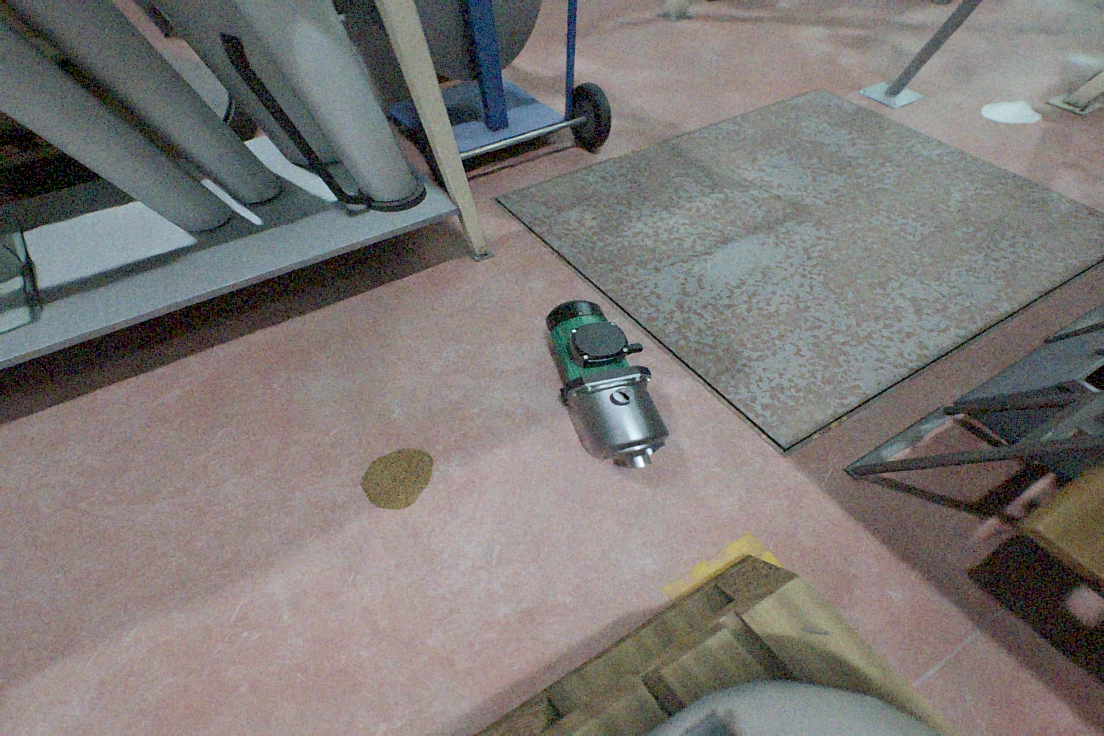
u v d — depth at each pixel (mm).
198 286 675
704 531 652
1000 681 553
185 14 558
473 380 795
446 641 580
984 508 667
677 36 1540
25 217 765
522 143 1196
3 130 837
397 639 582
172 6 550
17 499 686
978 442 723
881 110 1271
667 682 448
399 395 779
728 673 451
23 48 458
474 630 587
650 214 1029
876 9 1649
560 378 796
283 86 674
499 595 609
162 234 739
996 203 1040
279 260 704
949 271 924
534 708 515
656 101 1308
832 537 646
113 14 489
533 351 828
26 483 699
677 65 1426
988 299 882
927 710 434
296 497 684
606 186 1087
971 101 1293
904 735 310
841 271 927
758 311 871
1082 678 554
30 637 586
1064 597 602
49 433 745
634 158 1149
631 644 560
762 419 745
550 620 592
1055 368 660
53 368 816
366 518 666
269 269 693
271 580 621
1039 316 863
